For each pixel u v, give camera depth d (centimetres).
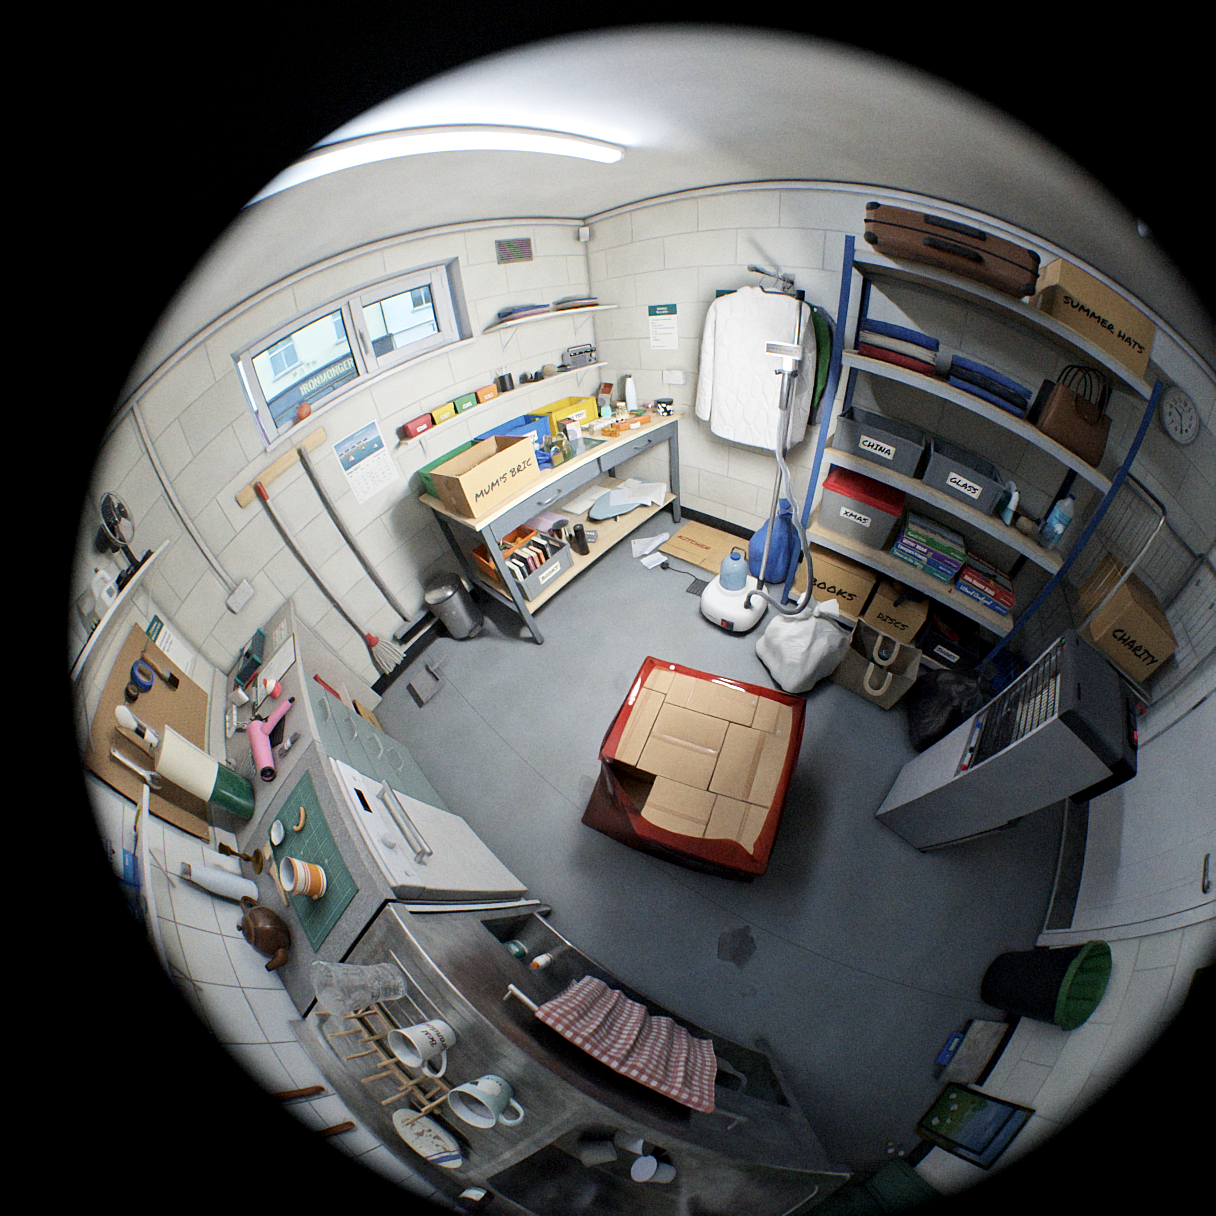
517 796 135.5
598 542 203.1
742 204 74.1
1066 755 45.9
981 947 77.4
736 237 91.5
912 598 158.8
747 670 175.6
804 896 109.2
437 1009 26.3
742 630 182.1
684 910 108.4
